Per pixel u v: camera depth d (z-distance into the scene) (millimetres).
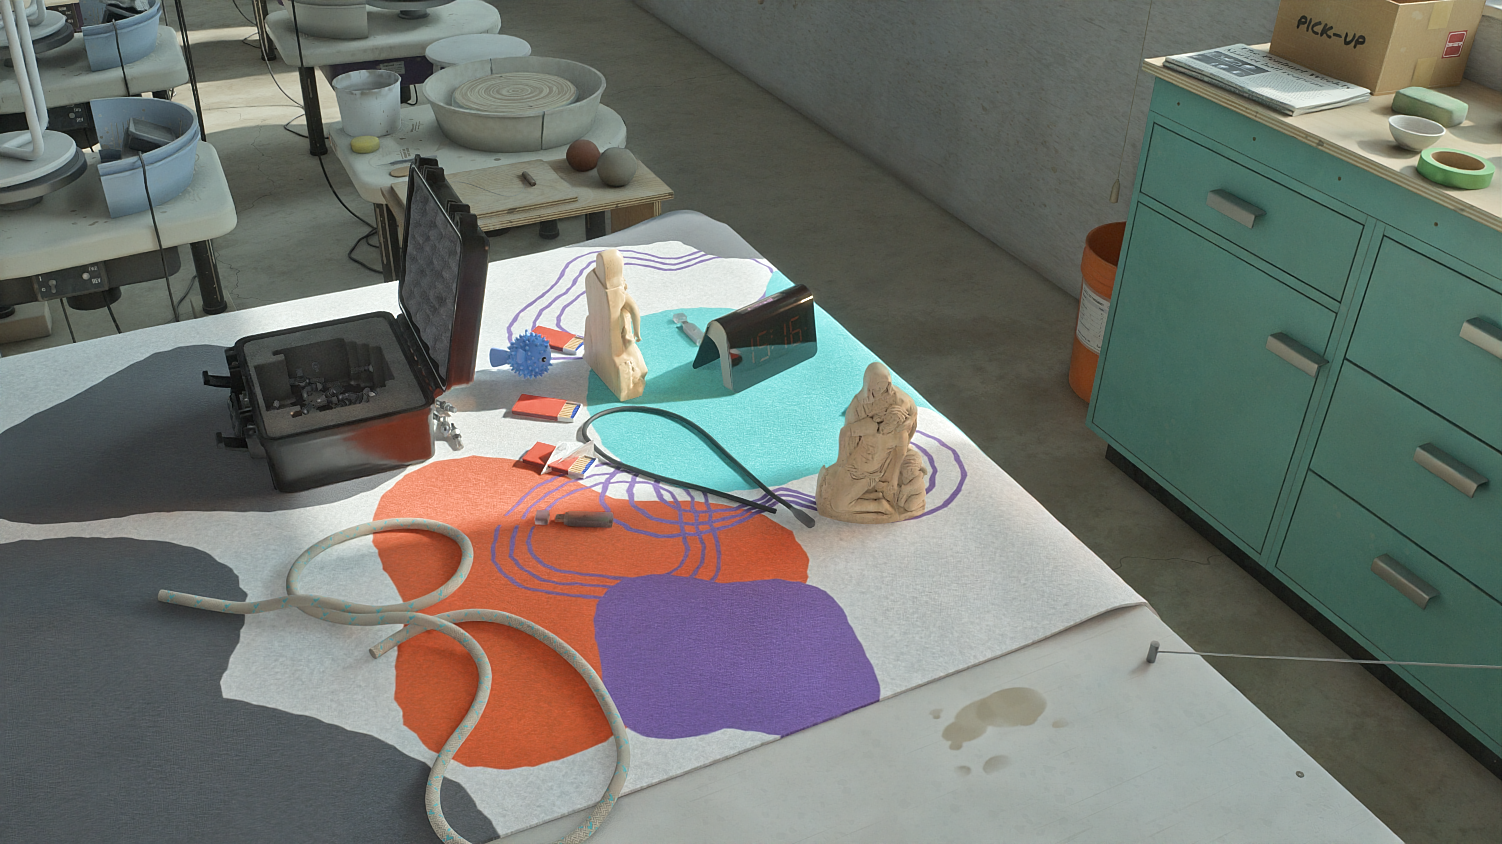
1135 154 3070
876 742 1008
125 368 1448
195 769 957
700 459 1327
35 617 1092
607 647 1086
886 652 1090
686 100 4656
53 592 1121
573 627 1106
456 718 1011
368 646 1077
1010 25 3389
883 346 3152
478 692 1022
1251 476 2279
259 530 1205
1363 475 2047
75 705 1007
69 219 2688
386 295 1609
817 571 1179
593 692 1034
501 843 915
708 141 4308
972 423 2867
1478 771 2021
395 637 1073
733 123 4463
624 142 3214
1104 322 2822
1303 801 964
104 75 3504
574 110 3048
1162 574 2433
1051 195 3398
